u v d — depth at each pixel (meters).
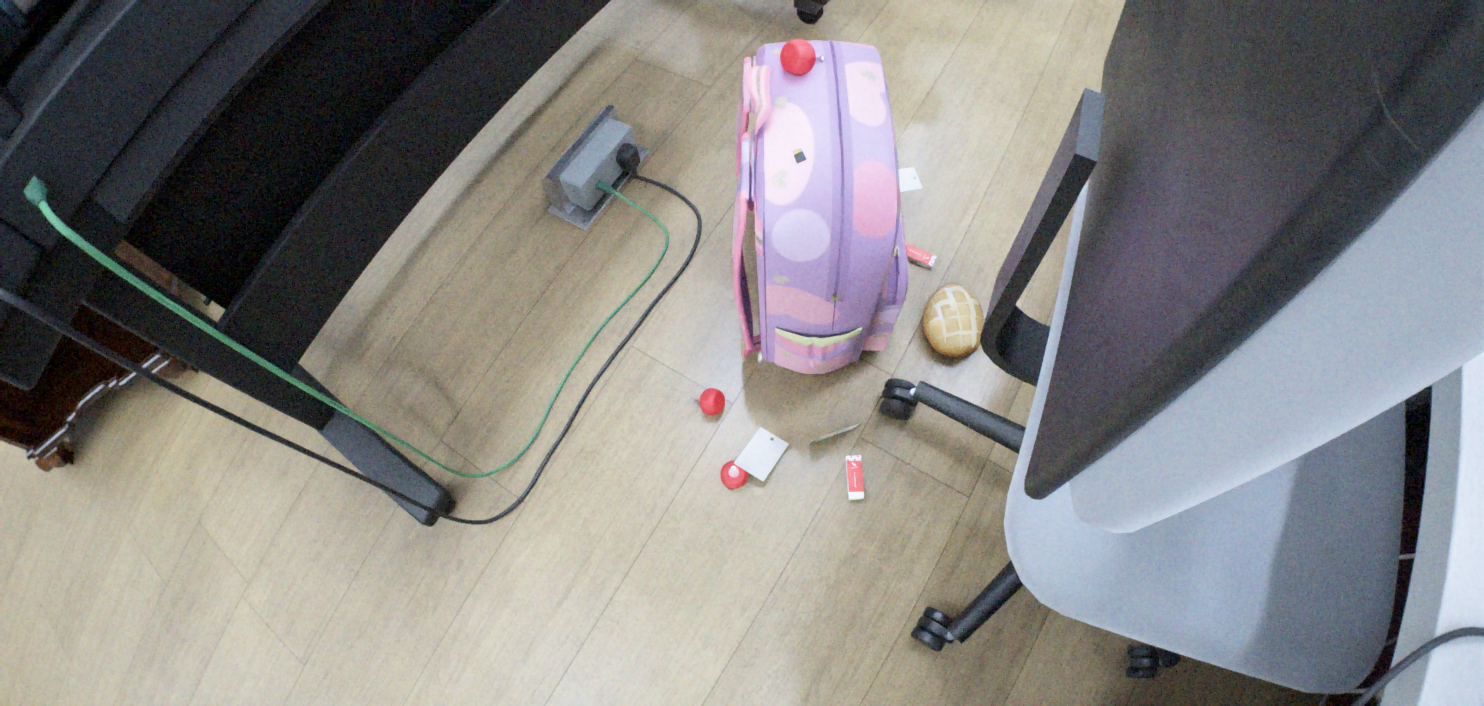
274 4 0.416
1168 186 0.223
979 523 0.909
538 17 0.907
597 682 0.844
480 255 1.090
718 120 1.178
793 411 0.977
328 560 0.904
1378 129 0.082
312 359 1.031
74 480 0.951
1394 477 0.444
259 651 0.847
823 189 0.635
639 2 1.317
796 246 0.668
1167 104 0.245
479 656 0.856
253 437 0.981
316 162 0.740
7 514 0.918
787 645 0.859
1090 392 0.269
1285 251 0.120
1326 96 0.102
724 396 0.969
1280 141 0.125
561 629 0.871
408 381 1.010
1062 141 0.385
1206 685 0.799
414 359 1.024
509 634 0.868
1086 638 0.841
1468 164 0.071
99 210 0.353
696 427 0.972
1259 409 0.158
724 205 1.108
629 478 0.947
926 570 0.889
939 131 1.160
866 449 0.953
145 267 0.900
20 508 0.925
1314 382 0.132
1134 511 0.261
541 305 1.051
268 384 0.726
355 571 0.899
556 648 0.861
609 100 1.207
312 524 0.925
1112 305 0.272
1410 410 0.842
